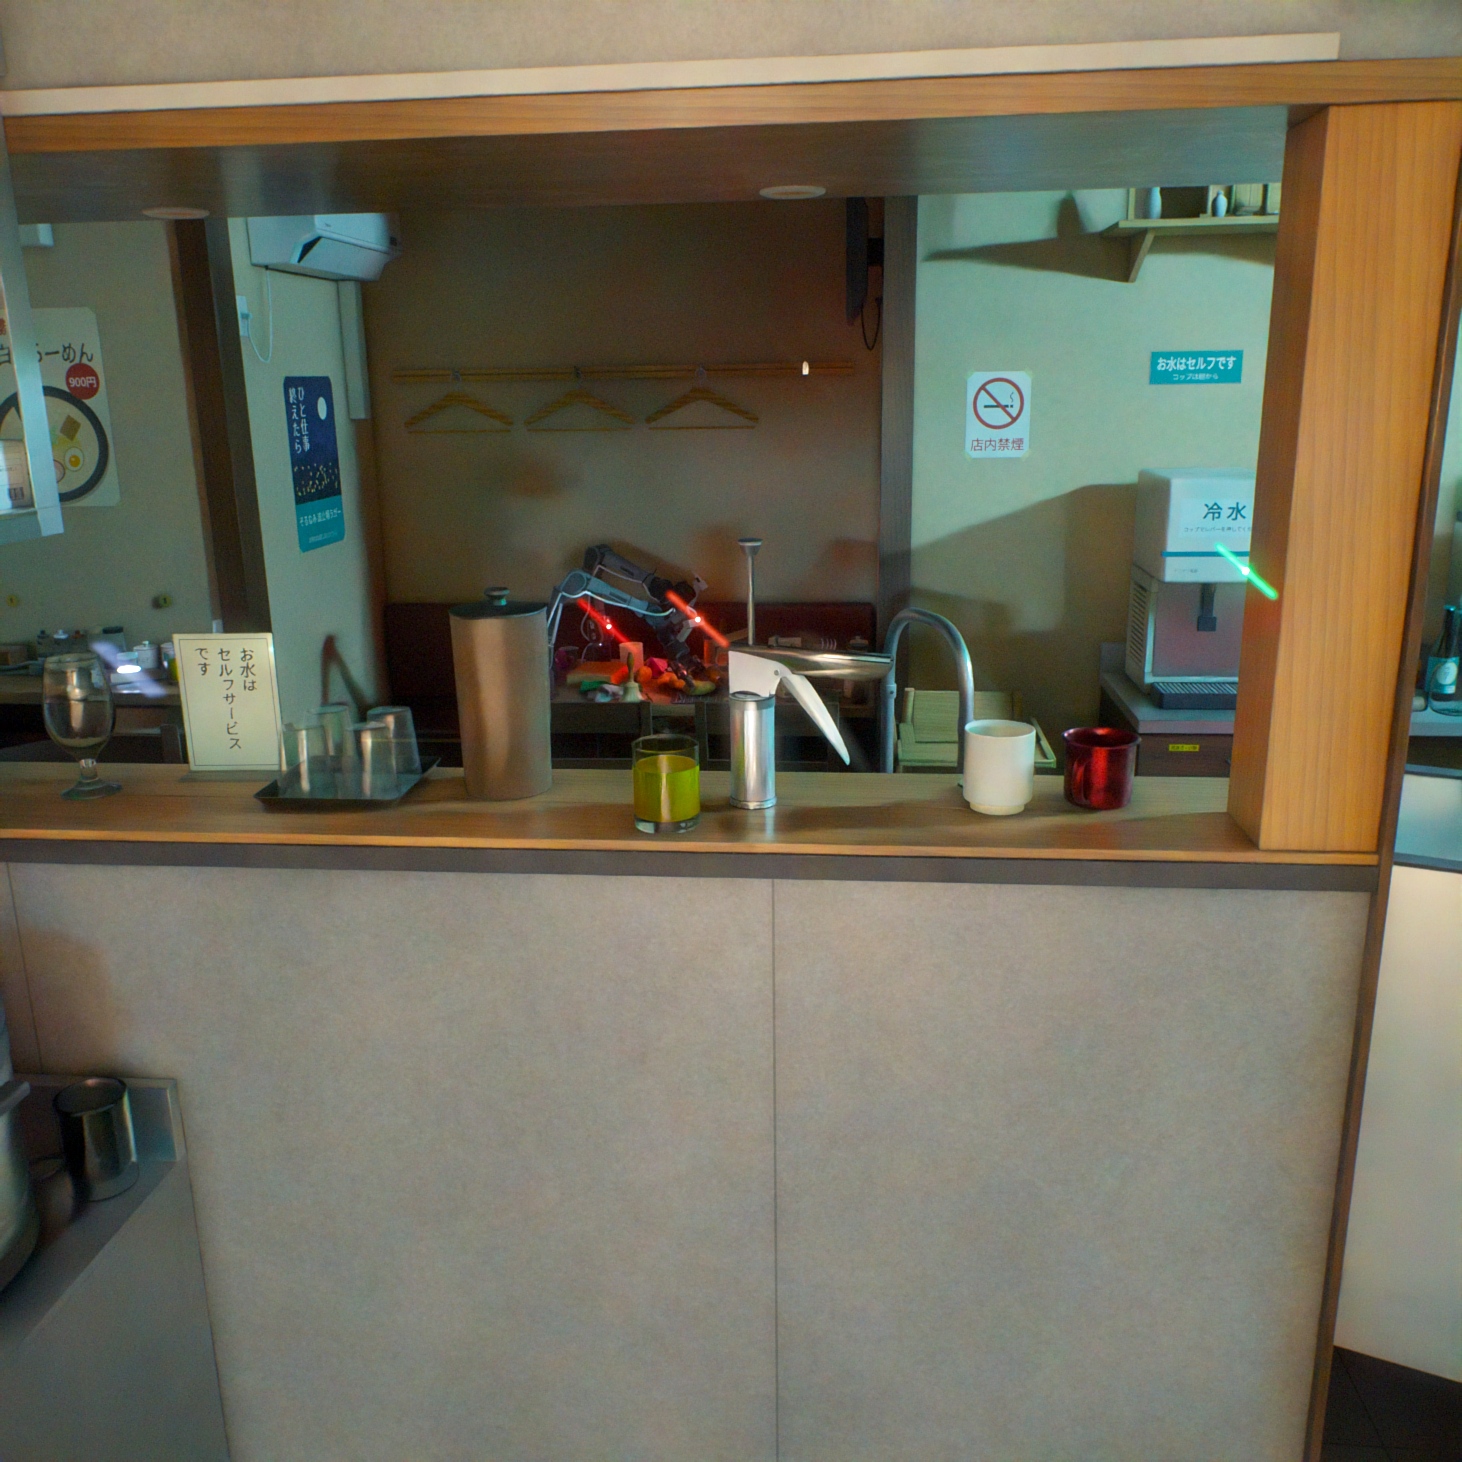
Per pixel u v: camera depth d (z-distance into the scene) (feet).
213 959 5.109
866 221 12.842
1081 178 5.345
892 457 12.474
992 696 12.559
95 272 12.840
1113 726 12.173
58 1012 5.246
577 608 17.168
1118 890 4.653
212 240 12.722
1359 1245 7.005
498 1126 5.173
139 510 13.431
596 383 16.642
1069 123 4.148
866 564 16.887
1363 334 4.080
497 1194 5.256
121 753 9.928
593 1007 4.992
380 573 17.393
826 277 16.022
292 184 5.110
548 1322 5.393
